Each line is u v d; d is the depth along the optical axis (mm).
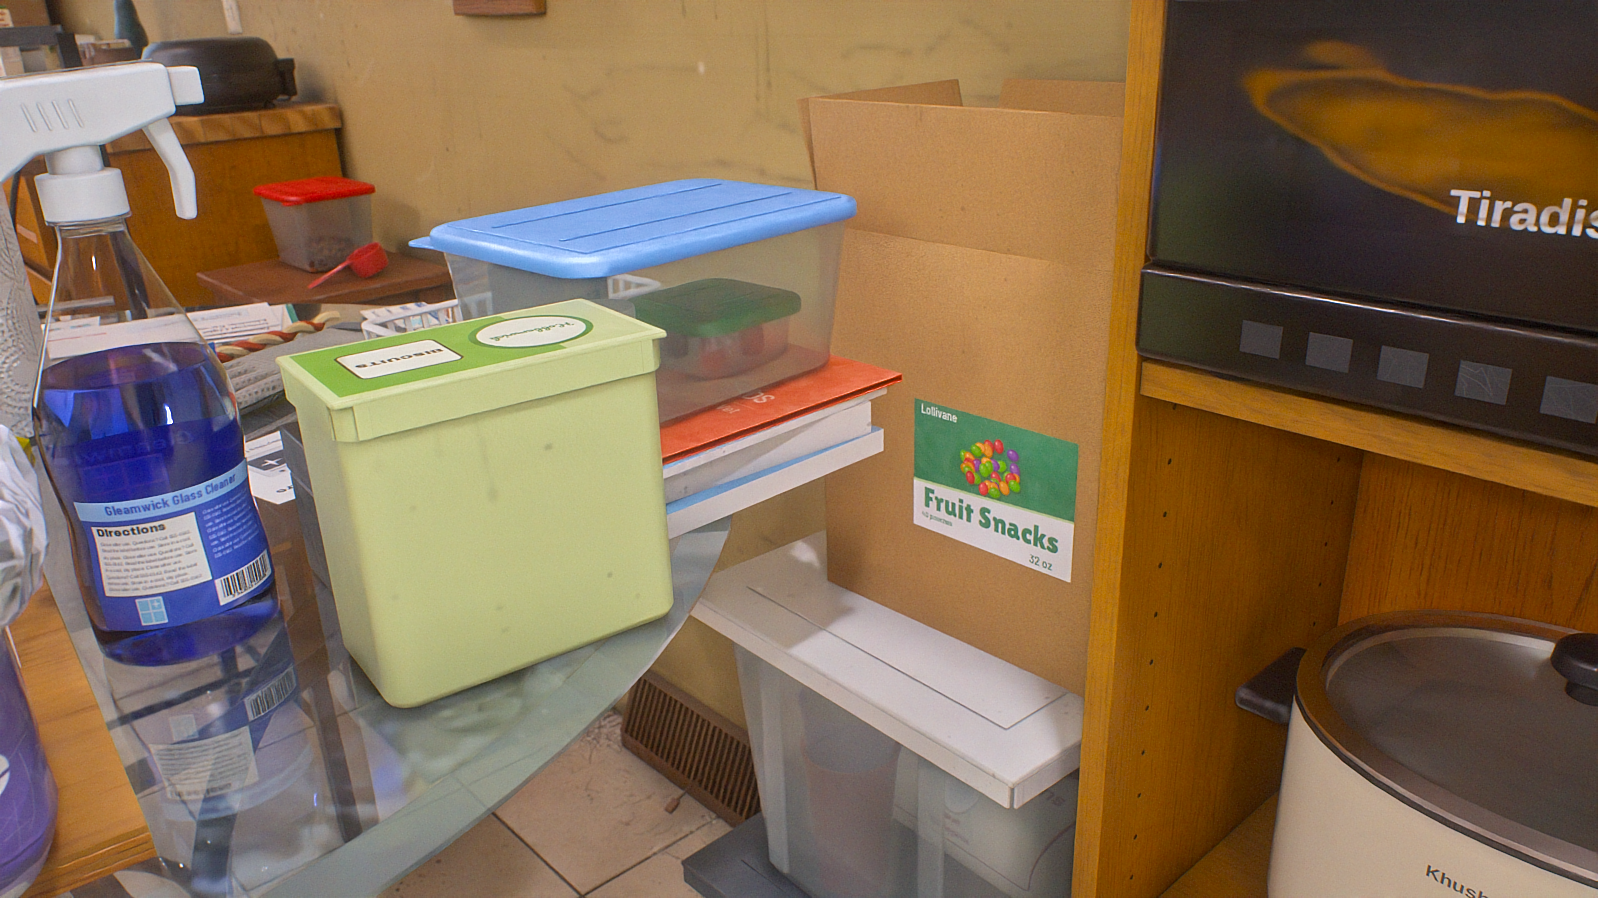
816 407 762
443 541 519
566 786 1695
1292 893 710
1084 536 784
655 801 1656
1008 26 987
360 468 490
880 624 928
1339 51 462
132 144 1830
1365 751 638
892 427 889
